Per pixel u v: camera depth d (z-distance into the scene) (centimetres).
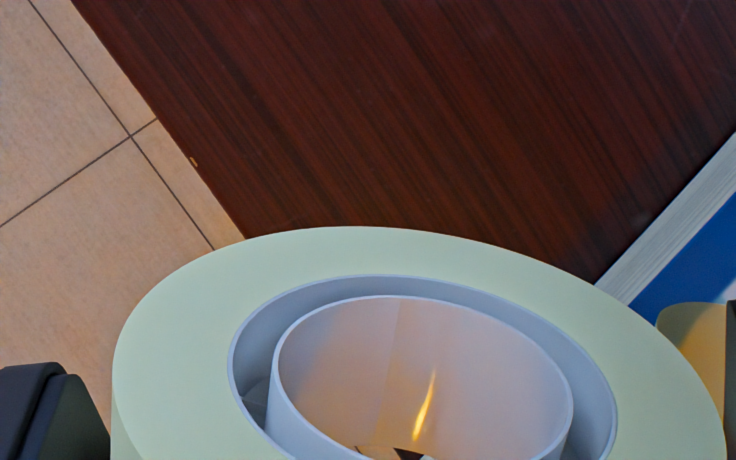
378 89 21.4
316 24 21.3
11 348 119.9
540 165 20.9
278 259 11.1
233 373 10.0
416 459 24.7
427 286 10.9
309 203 22.9
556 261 21.7
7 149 109.4
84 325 115.5
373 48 21.1
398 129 21.6
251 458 8.5
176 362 9.6
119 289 112.2
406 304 10.6
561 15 19.6
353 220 22.8
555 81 20.1
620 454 8.5
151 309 10.3
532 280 10.9
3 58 105.2
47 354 118.7
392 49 21.0
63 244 112.1
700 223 18.3
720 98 19.1
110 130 104.9
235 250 11.3
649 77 19.5
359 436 11.5
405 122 21.5
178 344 9.8
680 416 8.9
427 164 21.7
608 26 19.4
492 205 21.6
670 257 18.7
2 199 112.1
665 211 20.1
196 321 10.1
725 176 18.4
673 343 10.8
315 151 22.4
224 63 22.2
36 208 111.3
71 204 109.8
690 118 19.5
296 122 22.3
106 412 119.5
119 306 113.1
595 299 10.6
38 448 9.6
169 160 104.3
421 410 11.2
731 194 17.8
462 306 10.4
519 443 10.3
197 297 10.5
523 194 21.3
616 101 19.9
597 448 9.3
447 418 11.1
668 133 19.8
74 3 22.8
